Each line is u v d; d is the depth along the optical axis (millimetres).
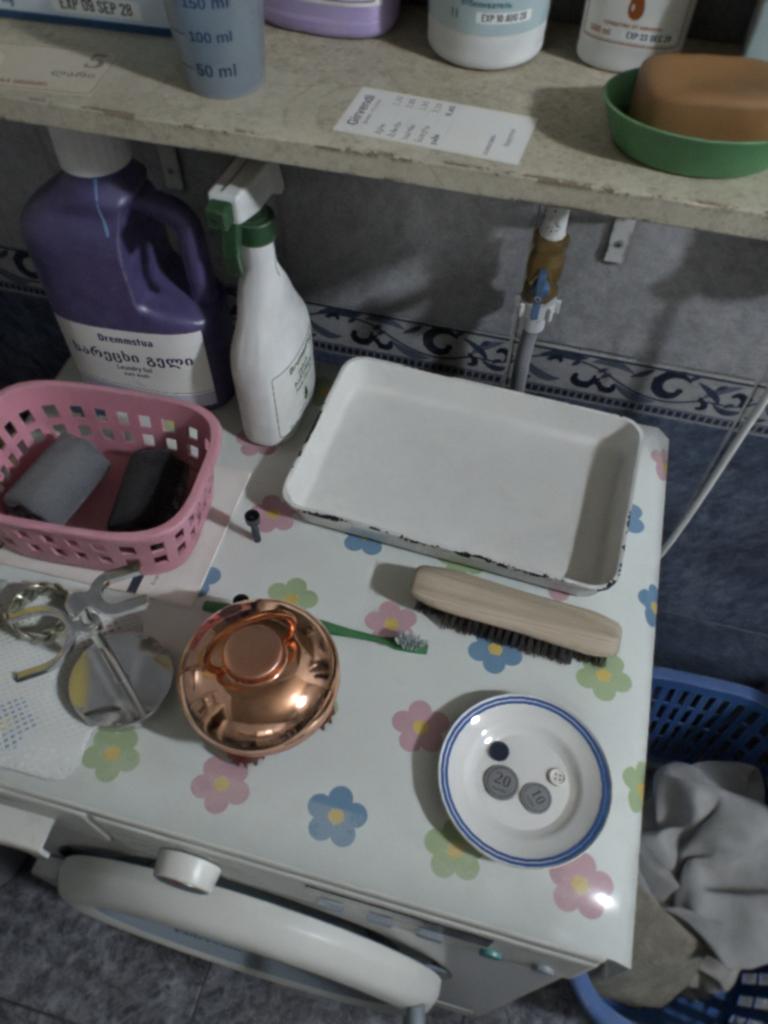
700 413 858
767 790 1284
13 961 1249
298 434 770
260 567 683
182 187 794
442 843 553
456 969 779
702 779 1205
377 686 620
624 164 478
